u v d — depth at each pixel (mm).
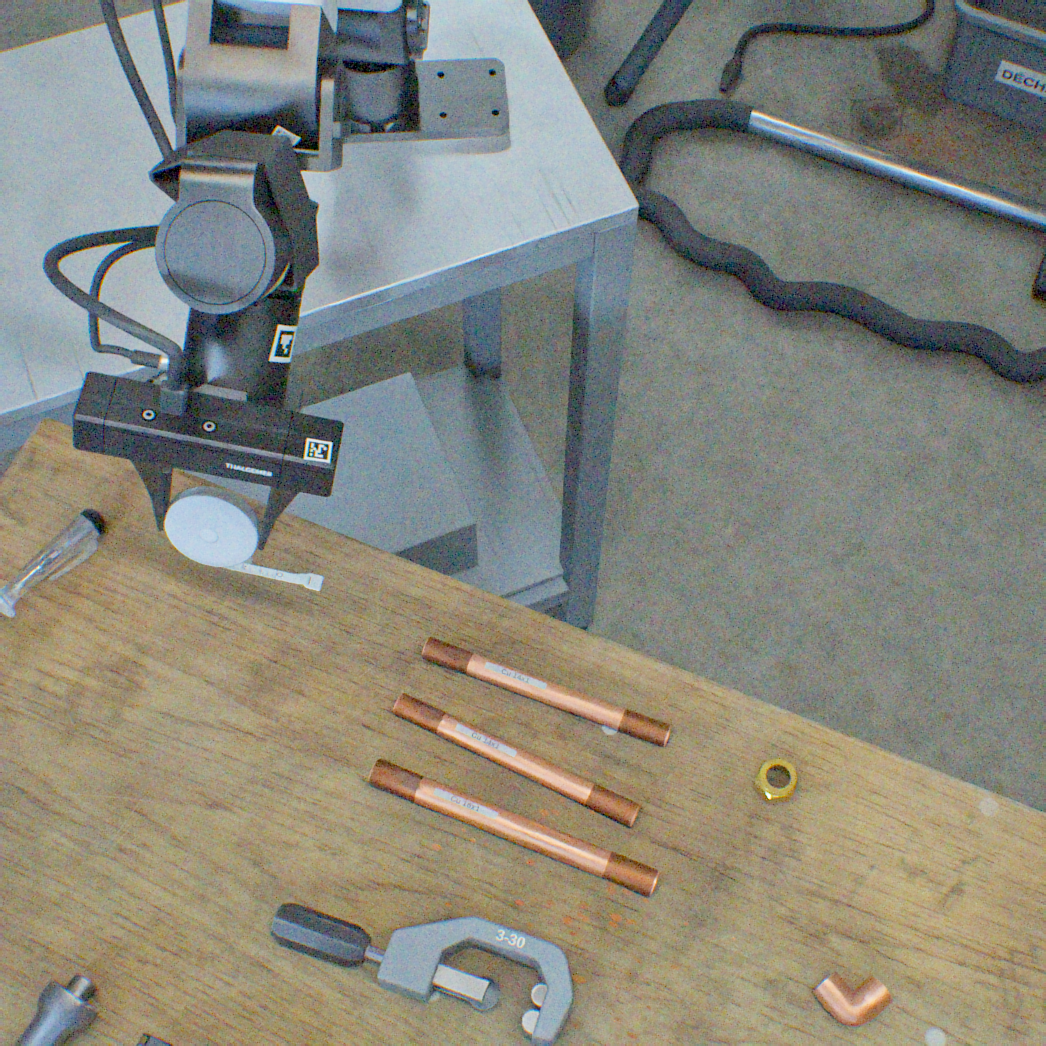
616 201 1187
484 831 944
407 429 1706
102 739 963
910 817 955
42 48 1240
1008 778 1809
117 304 1133
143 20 1256
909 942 920
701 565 1921
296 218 780
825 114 2251
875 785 963
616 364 1372
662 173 2194
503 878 931
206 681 982
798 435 2008
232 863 931
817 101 2261
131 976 900
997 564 1933
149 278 1144
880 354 2067
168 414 752
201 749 962
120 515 1033
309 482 767
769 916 925
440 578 1018
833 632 1885
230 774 955
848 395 2037
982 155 2224
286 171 768
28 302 1131
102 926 912
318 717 973
